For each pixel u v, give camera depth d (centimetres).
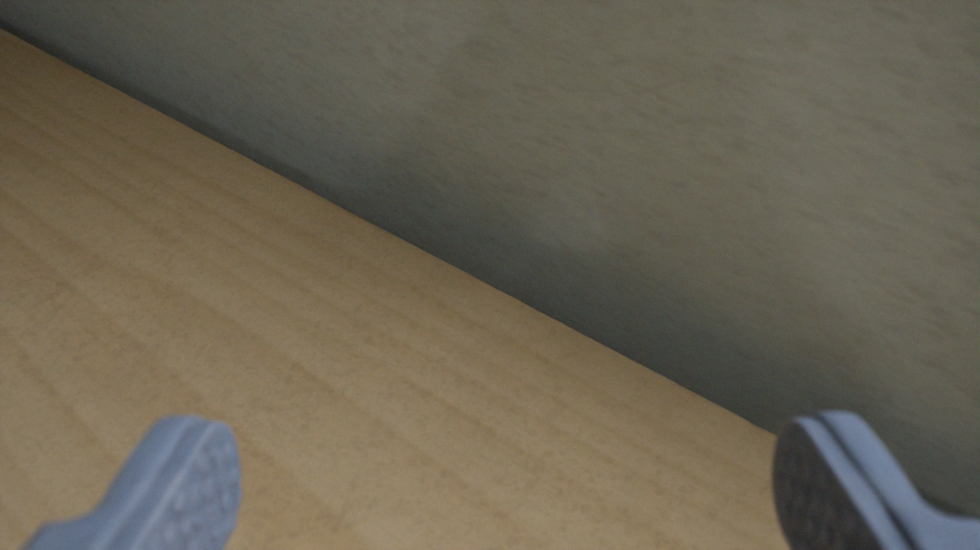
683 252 37.3
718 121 31.9
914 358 31.9
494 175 43.0
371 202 52.8
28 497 31.4
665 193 35.9
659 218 37.0
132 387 36.3
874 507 8.3
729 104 31.1
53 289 41.7
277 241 45.2
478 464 33.3
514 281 47.4
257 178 50.4
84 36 68.7
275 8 47.2
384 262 43.8
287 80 50.9
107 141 54.2
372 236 45.7
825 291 33.1
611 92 34.6
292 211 47.5
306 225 46.4
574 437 34.5
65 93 60.2
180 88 61.7
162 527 8.6
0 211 47.5
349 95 47.4
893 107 26.7
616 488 32.4
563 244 42.6
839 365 34.9
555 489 32.4
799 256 33.0
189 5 53.6
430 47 40.4
